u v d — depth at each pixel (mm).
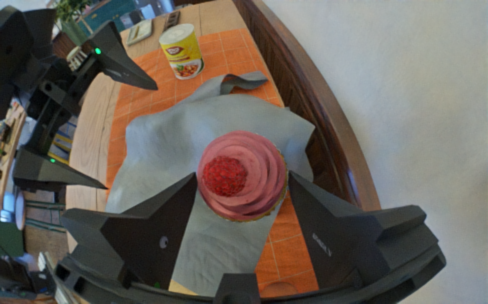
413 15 71
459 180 69
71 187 261
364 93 190
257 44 627
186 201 95
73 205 245
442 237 82
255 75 325
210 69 350
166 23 455
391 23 102
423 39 75
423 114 106
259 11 408
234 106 215
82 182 74
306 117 371
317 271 70
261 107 210
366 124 203
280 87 527
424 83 94
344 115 250
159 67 369
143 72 103
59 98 74
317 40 255
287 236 225
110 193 244
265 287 198
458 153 70
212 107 217
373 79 165
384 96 156
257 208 96
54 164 65
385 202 183
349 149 230
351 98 222
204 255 176
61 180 66
